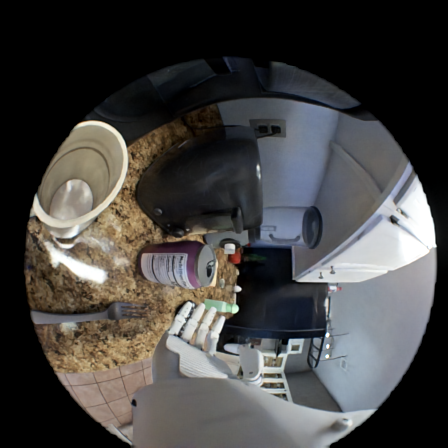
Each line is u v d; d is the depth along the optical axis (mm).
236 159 92
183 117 141
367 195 121
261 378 75
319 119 92
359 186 138
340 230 282
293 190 435
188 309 163
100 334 75
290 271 930
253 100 103
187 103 65
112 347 87
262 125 182
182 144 135
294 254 914
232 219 128
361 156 76
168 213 159
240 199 132
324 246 410
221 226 189
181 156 105
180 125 154
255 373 74
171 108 67
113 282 113
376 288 671
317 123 111
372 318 661
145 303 172
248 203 138
